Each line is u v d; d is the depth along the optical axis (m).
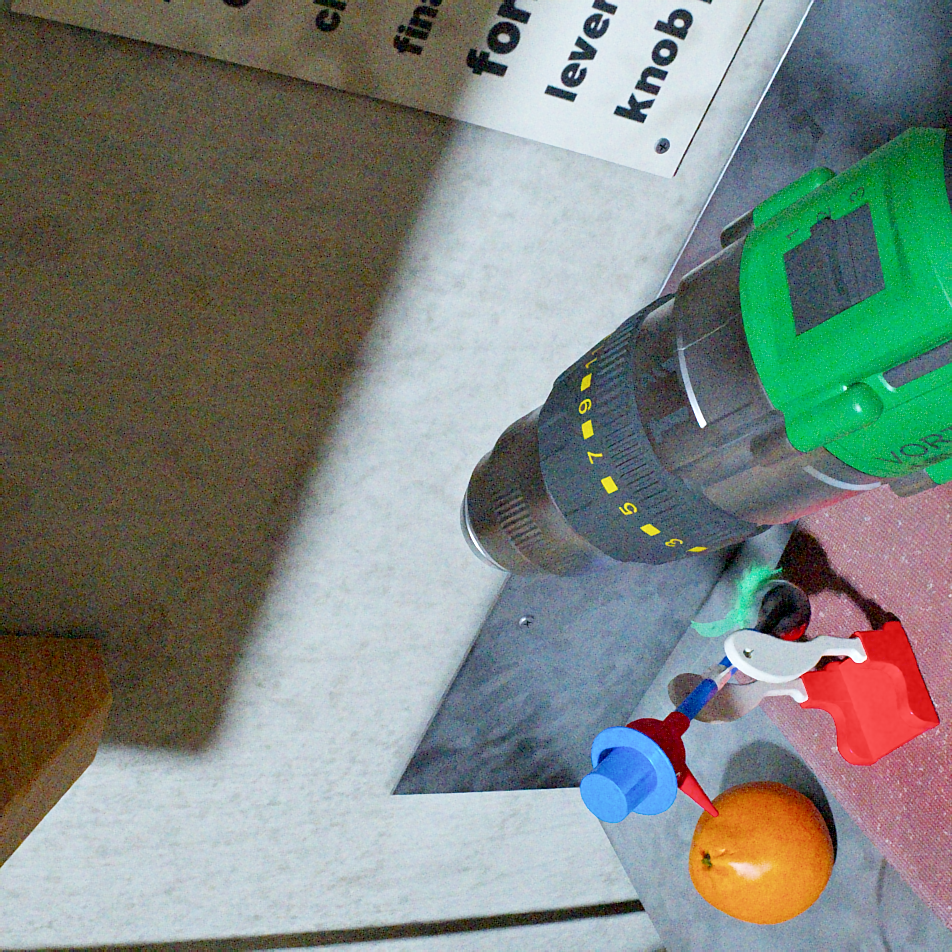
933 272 0.190
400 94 0.356
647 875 0.580
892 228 0.199
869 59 0.405
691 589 0.556
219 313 0.387
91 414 0.393
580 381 0.277
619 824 0.602
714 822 0.477
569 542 0.299
